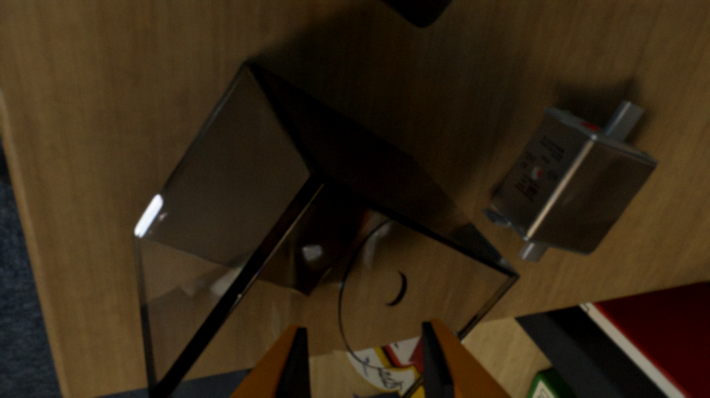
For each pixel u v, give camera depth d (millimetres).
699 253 351
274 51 189
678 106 272
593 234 255
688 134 286
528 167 246
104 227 202
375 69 205
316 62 196
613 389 309
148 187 200
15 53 163
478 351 468
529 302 317
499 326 459
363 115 214
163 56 177
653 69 253
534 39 222
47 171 184
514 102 236
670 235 329
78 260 206
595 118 257
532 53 225
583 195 238
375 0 191
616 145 229
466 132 236
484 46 216
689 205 319
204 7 174
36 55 165
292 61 193
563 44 228
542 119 246
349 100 208
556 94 241
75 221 197
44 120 175
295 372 101
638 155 237
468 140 238
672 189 306
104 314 222
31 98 171
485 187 257
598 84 246
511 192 252
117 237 206
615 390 308
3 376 1289
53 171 185
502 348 478
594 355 327
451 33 208
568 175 229
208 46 180
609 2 225
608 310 436
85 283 212
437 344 108
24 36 161
